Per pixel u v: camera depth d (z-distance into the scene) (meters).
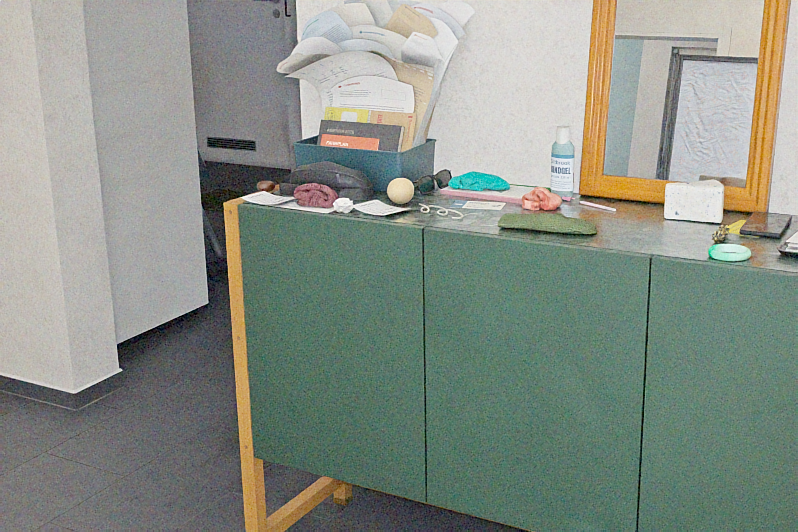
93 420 3.366
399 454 2.236
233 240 2.306
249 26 6.766
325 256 2.197
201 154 7.230
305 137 2.732
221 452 3.141
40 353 3.461
